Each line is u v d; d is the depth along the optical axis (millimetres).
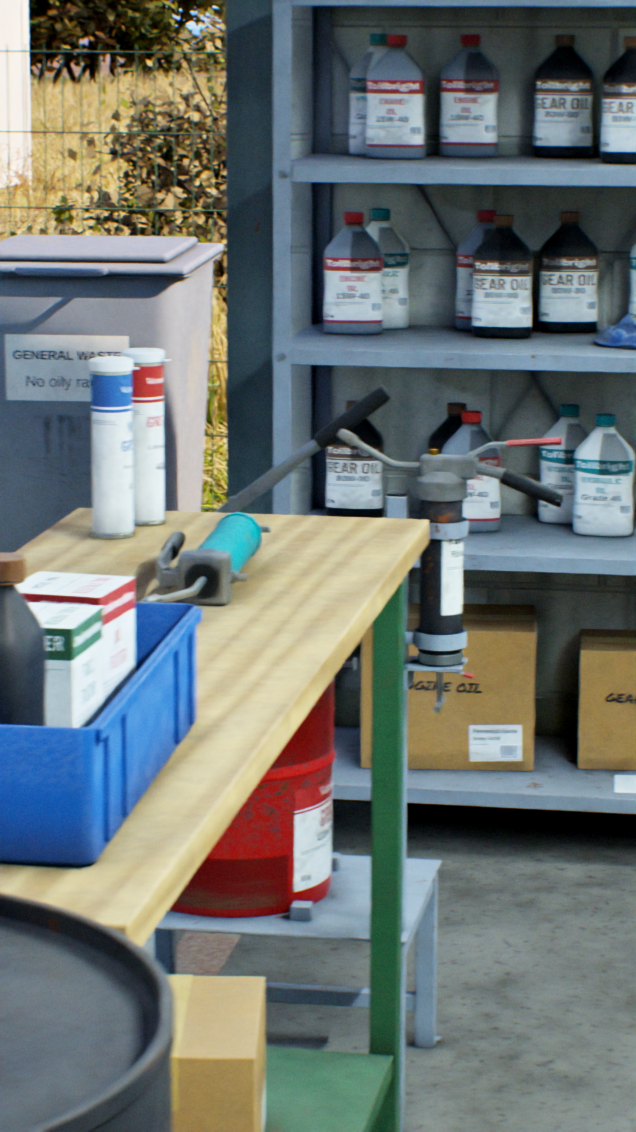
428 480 4026
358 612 3387
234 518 3661
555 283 5641
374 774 4009
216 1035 3592
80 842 2387
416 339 5554
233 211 5830
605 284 5734
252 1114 3532
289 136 5323
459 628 4078
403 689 4013
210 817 2552
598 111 5671
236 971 4903
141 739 2579
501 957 4979
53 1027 1763
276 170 5339
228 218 5835
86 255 6901
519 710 5623
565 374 5780
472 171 5282
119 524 3833
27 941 1923
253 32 5755
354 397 5862
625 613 5852
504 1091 4372
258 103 5780
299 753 4223
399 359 5371
